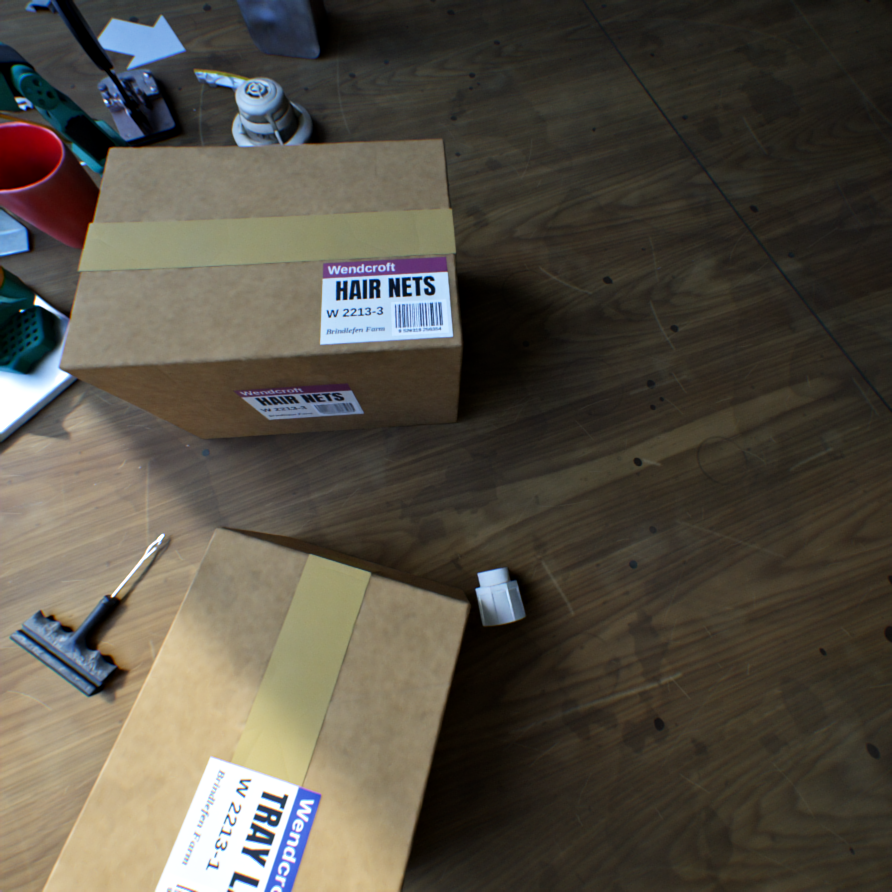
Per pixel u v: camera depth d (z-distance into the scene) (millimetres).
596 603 414
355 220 334
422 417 443
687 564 426
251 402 370
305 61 660
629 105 638
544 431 470
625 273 540
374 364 318
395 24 690
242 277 316
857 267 546
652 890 347
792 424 476
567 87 649
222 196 341
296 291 312
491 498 446
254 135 568
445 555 427
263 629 276
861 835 361
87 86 631
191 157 353
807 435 472
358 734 258
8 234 540
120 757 254
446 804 362
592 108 635
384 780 251
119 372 300
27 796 363
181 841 241
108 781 250
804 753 378
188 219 333
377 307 308
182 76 643
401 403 400
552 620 408
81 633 389
